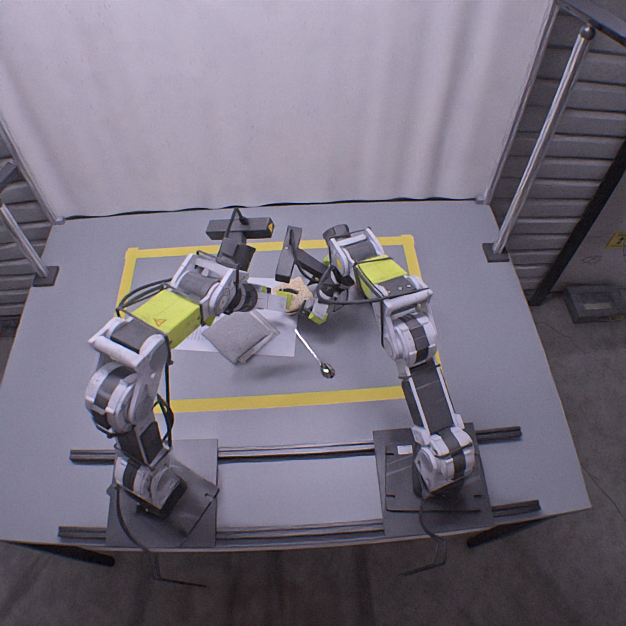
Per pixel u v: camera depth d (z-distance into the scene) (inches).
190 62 36.51
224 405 37.71
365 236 35.63
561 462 34.75
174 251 47.01
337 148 45.34
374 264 31.89
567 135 50.02
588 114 47.32
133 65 36.22
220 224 32.93
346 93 40.34
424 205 50.92
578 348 73.49
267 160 46.05
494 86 39.95
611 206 62.61
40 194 45.38
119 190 47.68
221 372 39.41
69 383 38.55
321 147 45.00
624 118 47.56
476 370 39.54
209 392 38.35
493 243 47.23
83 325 41.93
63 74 36.12
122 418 22.30
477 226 49.22
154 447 26.38
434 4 33.83
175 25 33.69
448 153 46.73
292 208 50.48
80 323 42.05
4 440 35.37
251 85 38.96
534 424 36.66
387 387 38.69
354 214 50.00
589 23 26.90
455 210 50.55
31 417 36.64
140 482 26.94
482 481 33.13
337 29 35.24
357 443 35.18
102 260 46.39
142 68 36.65
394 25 35.02
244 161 45.51
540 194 57.31
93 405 22.08
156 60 36.24
